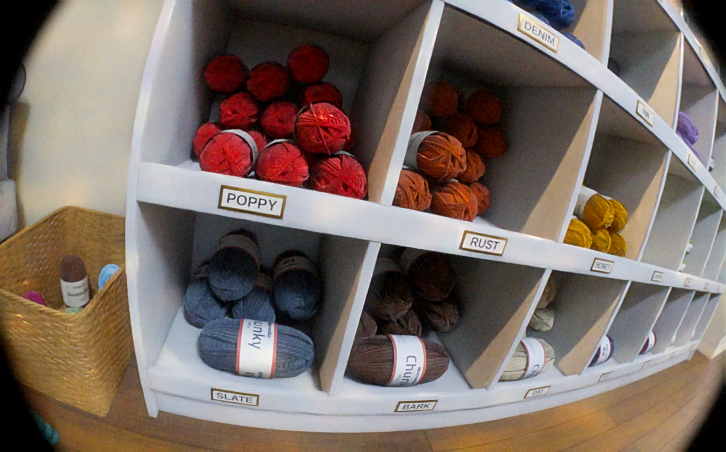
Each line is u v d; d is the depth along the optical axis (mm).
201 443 442
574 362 710
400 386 609
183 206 358
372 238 425
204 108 578
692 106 634
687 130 558
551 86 542
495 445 592
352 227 415
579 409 731
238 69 501
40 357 315
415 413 592
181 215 579
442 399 564
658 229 773
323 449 518
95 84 543
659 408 722
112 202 645
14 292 377
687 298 816
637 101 456
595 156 753
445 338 780
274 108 530
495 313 626
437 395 559
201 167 389
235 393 459
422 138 480
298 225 399
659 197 555
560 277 828
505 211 652
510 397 620
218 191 363
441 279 650
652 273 633
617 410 724
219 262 576
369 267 440
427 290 661
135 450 365
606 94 438
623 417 690
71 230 606
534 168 582
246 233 680
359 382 595
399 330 686
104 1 473
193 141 529
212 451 436
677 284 709
